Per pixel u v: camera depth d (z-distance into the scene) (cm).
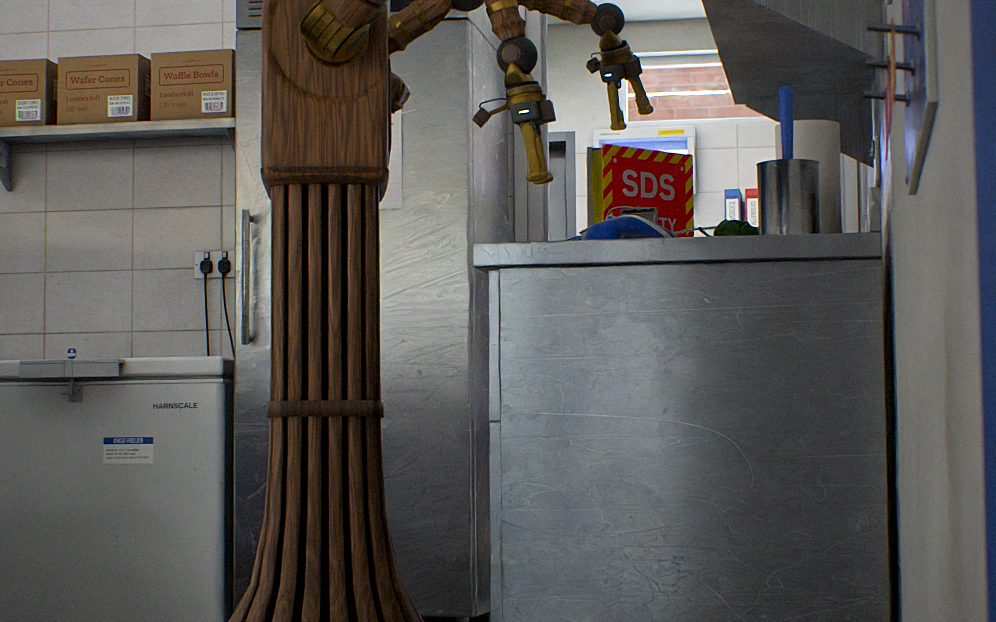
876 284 305.9
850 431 304.8
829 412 305.6
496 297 316.0
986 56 98.0
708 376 309.2
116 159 639.7
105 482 561.4
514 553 312.3
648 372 310.9
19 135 614.0
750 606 305.4
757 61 404.1
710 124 908.5
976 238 108.8
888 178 309.7
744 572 306.0
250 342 554.4
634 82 413.2
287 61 367.4
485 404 564.1
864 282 306.2
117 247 637.3
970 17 109.0
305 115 365.8
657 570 308.3
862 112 439.4
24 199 644.1
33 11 648.7
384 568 364.9
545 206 619.1
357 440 366.1
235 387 554.2
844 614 302.9
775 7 325.8
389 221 550.2
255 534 549.9
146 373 561.5
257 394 552.9
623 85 916.9
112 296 636.3
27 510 564.8
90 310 637.3
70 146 642.8
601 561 309.9
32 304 640.8
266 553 363.7
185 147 636.0
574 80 911.9
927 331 176.5
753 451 307.2
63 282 639.6
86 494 562.1
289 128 365.4
